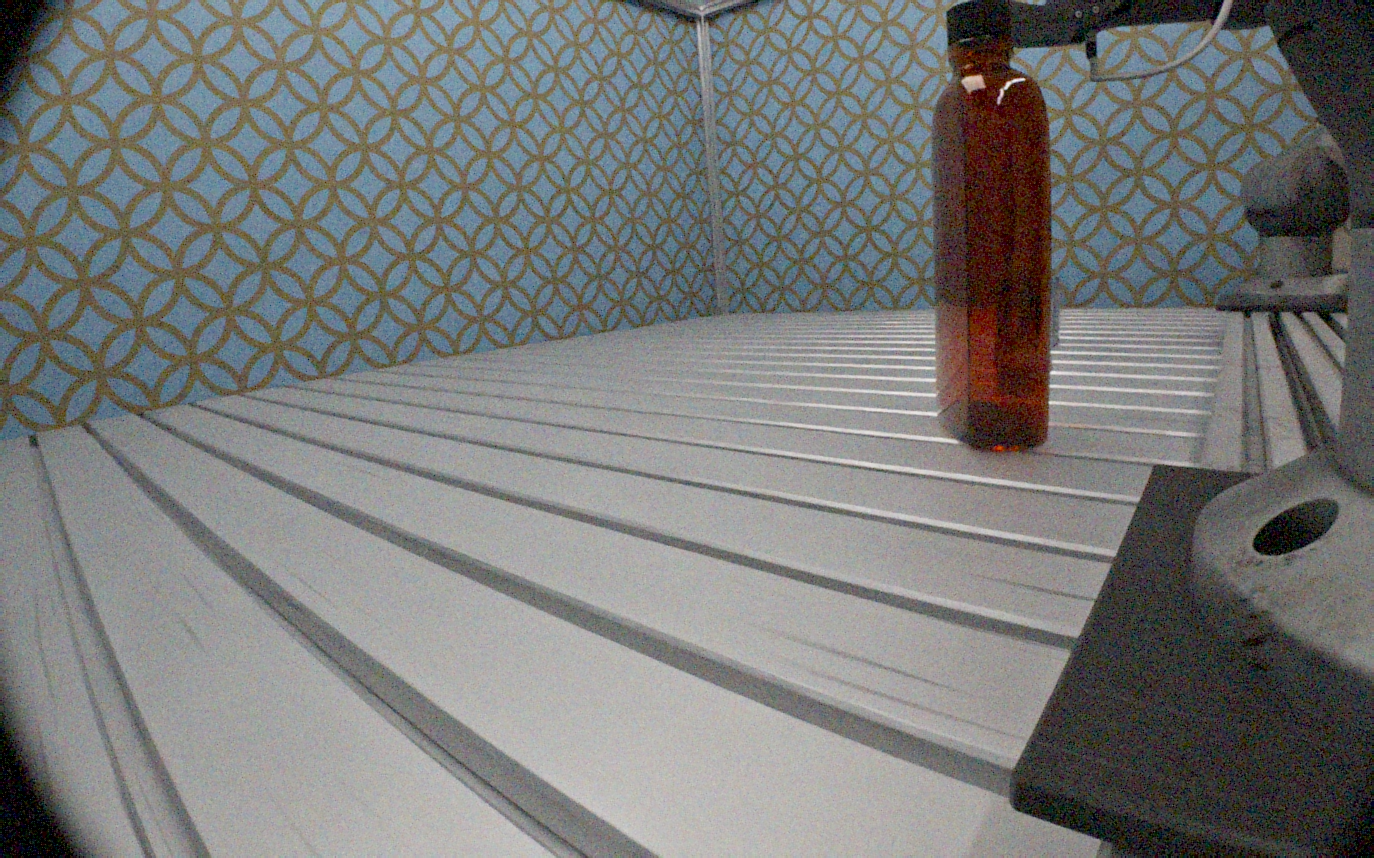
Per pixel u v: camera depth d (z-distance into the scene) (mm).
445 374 779
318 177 818
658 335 1073
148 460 439
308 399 669
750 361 693
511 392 609
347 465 387
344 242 851
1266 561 89
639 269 1263
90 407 645
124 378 670
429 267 946
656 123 1272
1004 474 286
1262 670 82
